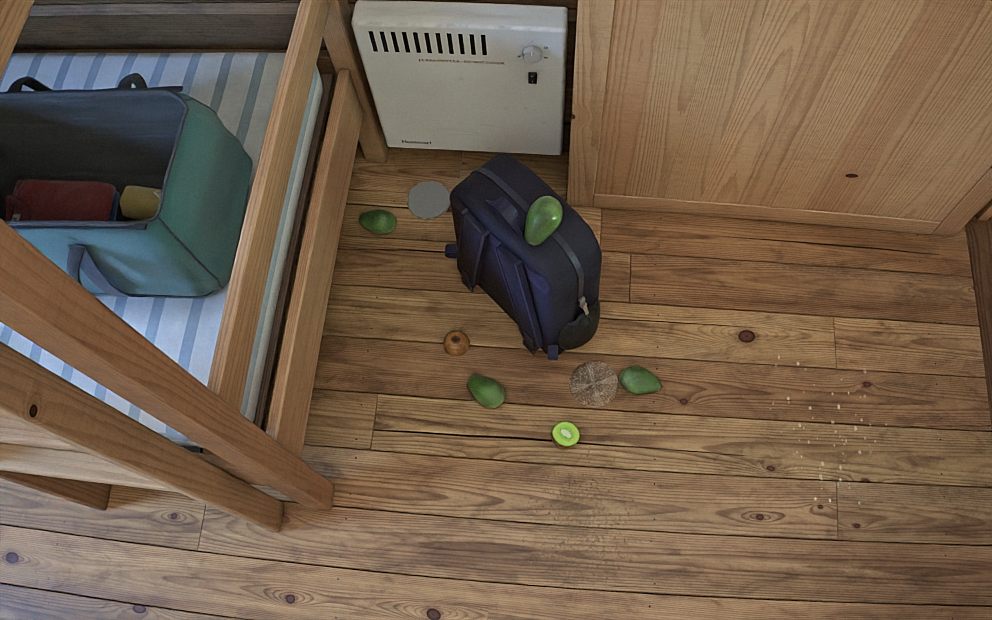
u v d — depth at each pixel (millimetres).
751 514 1601
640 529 1599
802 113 1460
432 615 1549
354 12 1435
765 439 1657
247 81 1545
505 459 1660
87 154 1425
